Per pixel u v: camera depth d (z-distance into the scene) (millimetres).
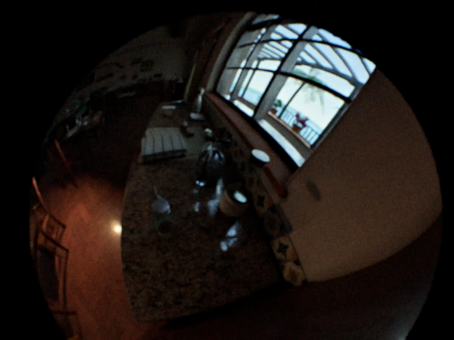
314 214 307
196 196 474
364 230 184
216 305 316
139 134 1810
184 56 2278
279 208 425
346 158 196
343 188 222
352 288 136
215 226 441
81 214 808
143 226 349
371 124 106
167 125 678
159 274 304
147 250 321
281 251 433
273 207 445
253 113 614
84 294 475
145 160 446
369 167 151
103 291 644
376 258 152
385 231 135
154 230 358
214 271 366
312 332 97
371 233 168
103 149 1332
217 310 385
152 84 3168
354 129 151
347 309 96
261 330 161
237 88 714
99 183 1089
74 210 751
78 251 635
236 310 329
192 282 328
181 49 1722
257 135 554
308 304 185
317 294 206
